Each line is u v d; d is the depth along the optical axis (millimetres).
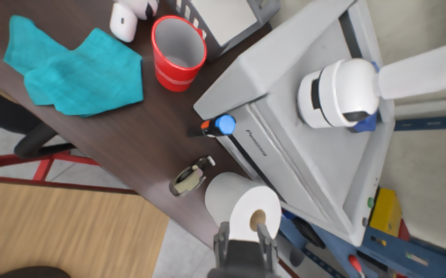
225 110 188
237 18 340
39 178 581
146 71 246
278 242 1244
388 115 280
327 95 132
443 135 328
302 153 142
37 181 330
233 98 153
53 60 164
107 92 205
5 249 284
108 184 794
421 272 181
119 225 376
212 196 260
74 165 729
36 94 166
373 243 225
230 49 328
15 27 173
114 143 221
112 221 369
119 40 228
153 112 250
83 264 340
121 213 378
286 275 1500
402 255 200
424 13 239
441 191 414
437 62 91
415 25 252
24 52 178
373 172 241
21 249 294
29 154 271
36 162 666
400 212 387
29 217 301
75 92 172
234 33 335
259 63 116
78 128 202
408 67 101
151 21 252
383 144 268
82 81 186
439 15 231
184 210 272
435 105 293
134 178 233
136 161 235
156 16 256
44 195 312
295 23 141
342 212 180
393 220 354
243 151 248
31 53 180
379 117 311
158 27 177
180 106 273
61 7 196
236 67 118
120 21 200
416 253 194
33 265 302
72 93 169
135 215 394
